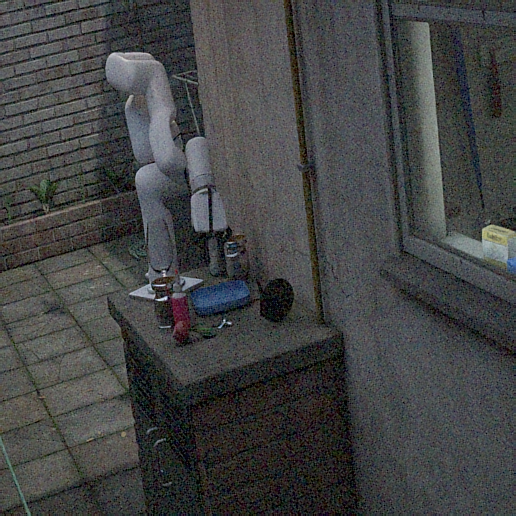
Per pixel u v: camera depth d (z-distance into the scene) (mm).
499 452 2481
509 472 2452
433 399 2746
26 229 8358
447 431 2703
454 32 4177
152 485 3800
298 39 3168
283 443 3210
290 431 3211
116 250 8320
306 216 3242
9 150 8539
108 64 3743
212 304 3606
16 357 6621
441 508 2800
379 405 3057
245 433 3163
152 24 8800
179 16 8866
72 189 8754
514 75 4374
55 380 6189
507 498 2478
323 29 2998
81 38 8621
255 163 3672
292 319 3368
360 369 3140
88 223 8515
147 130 3751
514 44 4335
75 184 8753
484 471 2559
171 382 3197
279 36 3297
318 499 3270
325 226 3209
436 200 2831
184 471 3332
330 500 3284
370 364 3070
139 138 3746
